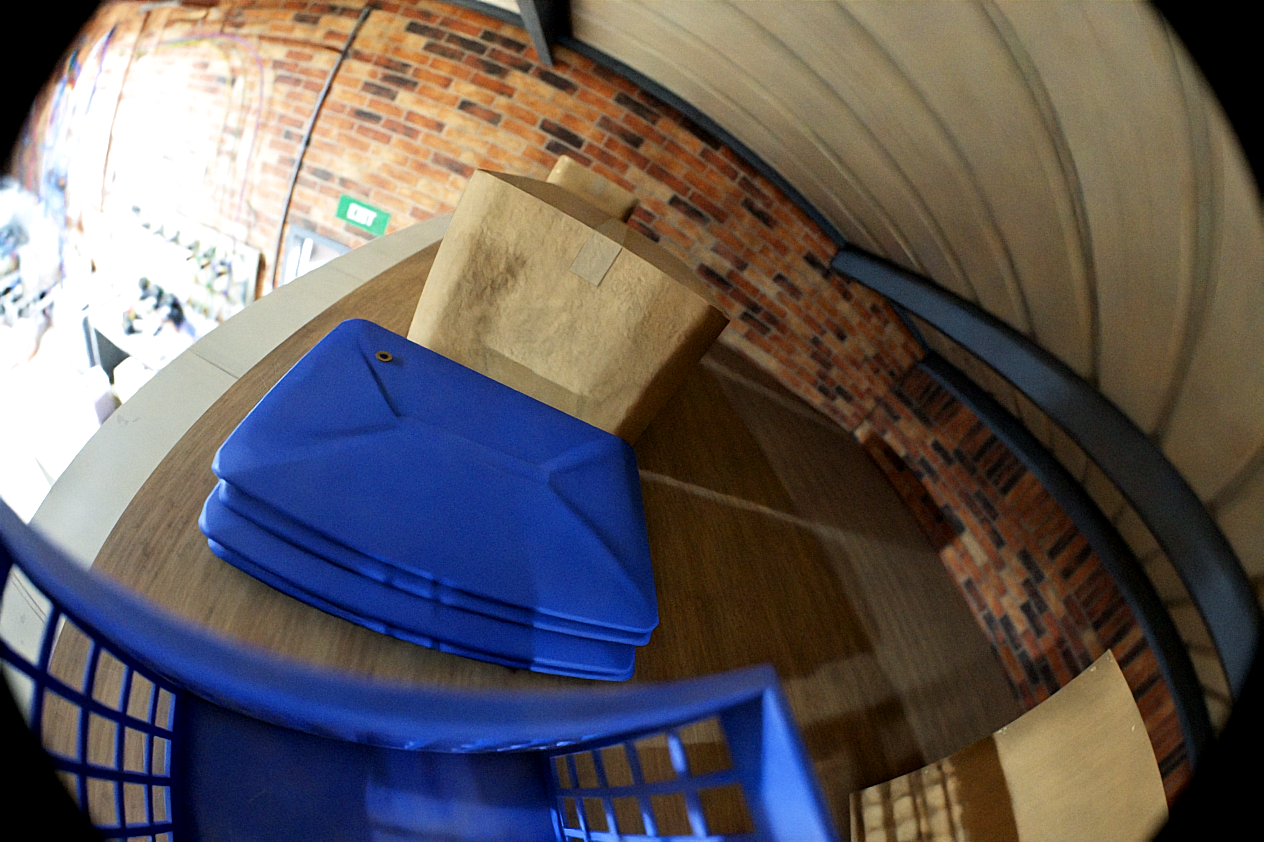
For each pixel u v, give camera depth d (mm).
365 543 250
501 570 311
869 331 2309
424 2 920
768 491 1006
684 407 1112
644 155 1603
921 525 2026
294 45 822
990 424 1832
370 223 1592
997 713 748
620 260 523
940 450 2088
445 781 197
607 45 1131
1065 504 1196
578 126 1485
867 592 889
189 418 252
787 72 706
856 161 945
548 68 1283
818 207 1723
